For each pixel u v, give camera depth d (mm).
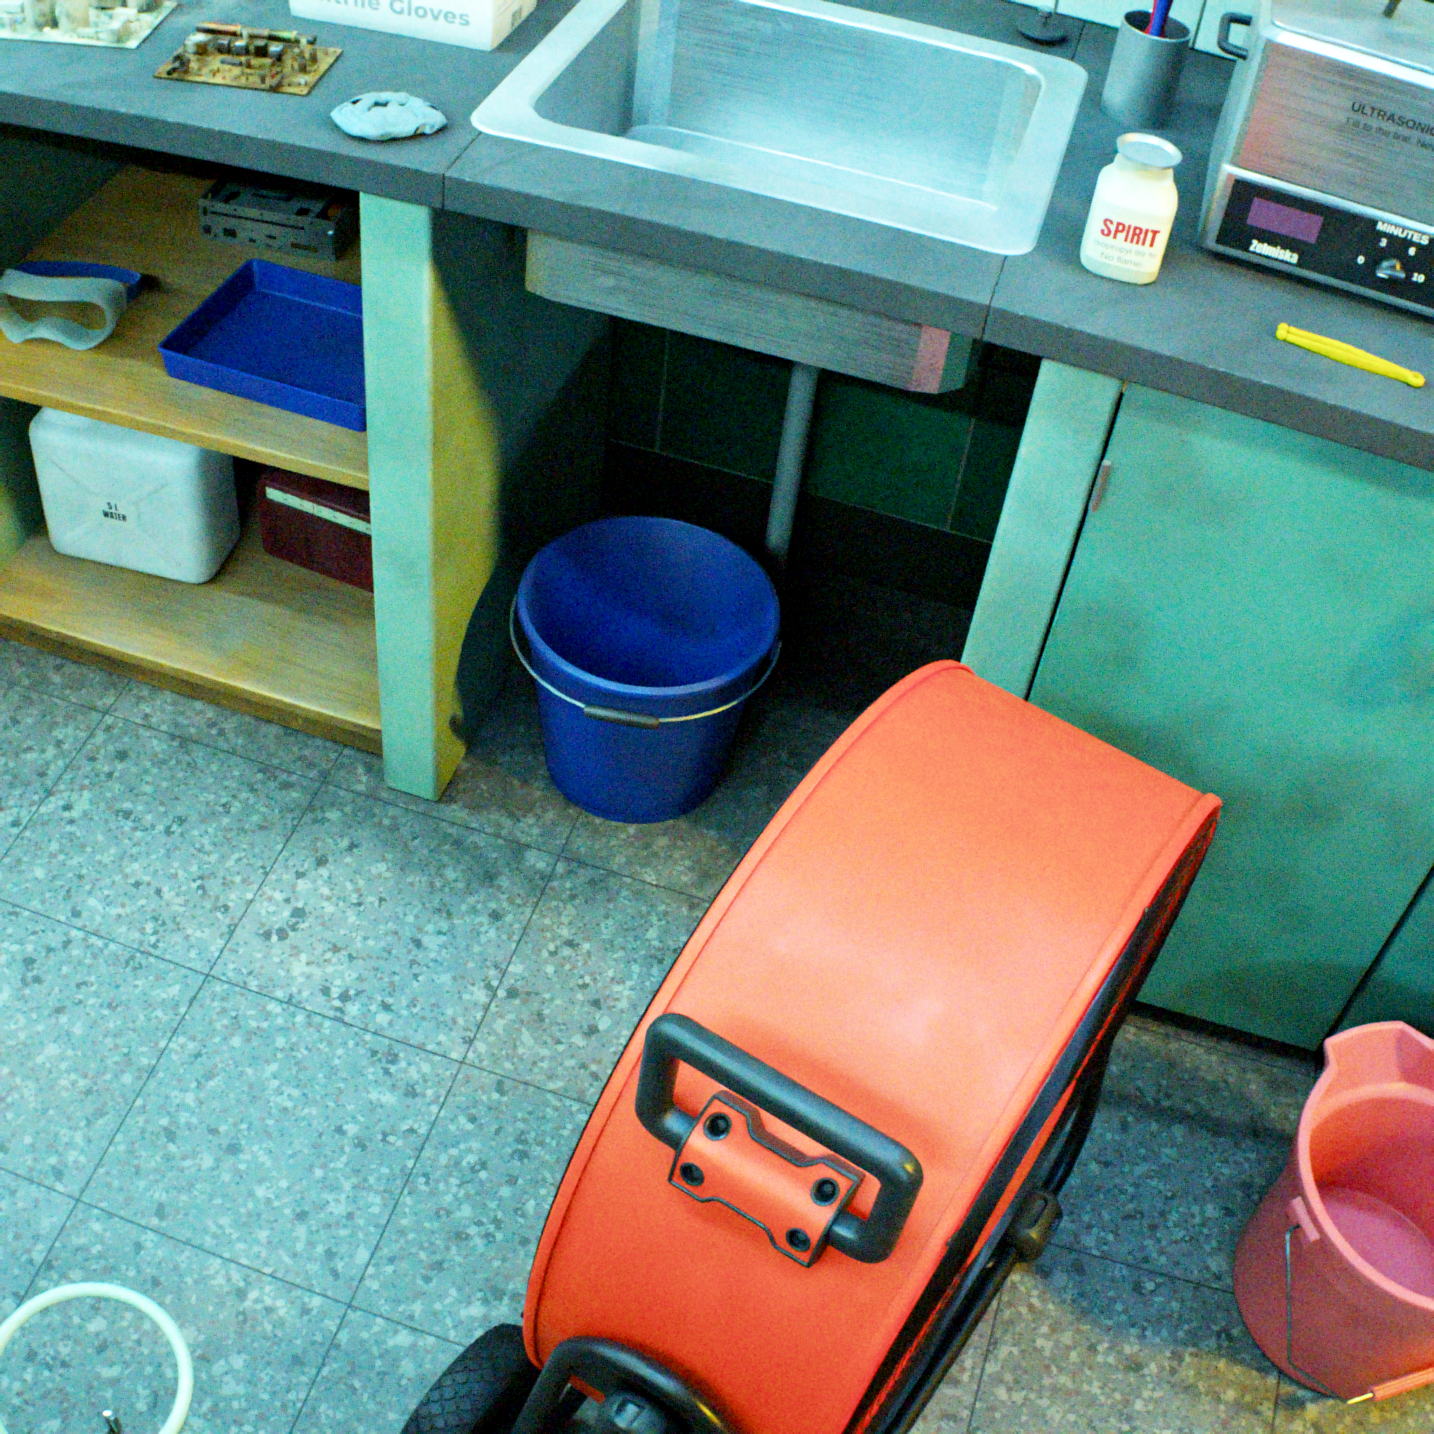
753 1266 1069
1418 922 1710
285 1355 1595
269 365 1895
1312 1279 1572
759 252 1383
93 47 1534
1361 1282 1498
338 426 1837
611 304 1591
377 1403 1574
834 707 2245
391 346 1611
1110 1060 1920
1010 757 1200
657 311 1583
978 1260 1453
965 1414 1623
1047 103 1610
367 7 1572
